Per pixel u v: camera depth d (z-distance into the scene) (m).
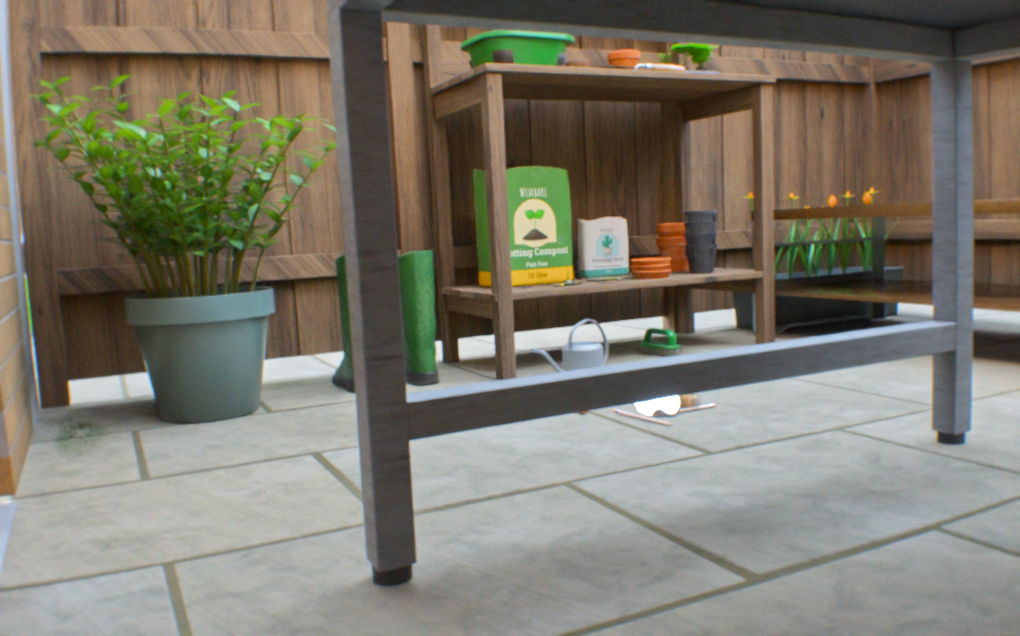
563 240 2.644
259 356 2.098
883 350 1.418
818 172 3.499
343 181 1.009
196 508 1.383
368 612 0.977
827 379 2.191
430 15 1.013
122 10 2.314
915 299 2.485
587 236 2.813
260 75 2.503
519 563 1.098
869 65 3.534
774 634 0.880
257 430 1.919
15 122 2.179
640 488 1.376
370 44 0.980
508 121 2.869
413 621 0.949
